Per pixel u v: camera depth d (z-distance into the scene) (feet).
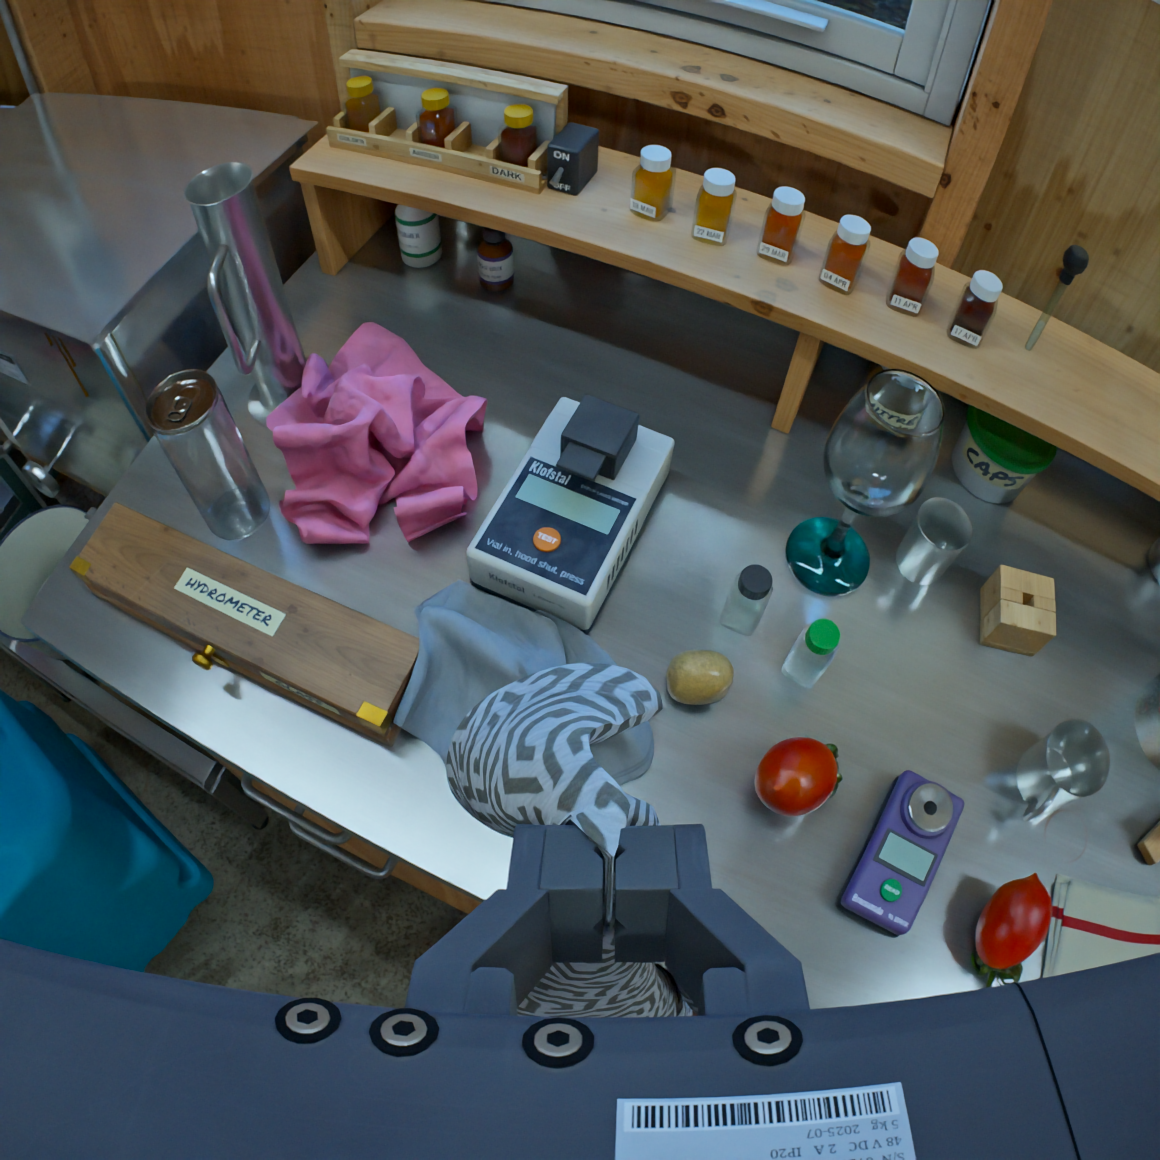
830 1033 0.288
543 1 2.315
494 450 2.523
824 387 2.655
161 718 2.134
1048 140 1.982
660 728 2.136
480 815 0.762
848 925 1.897
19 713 3.720
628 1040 0.295
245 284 2.094
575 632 2.208
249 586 2.128
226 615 2.090
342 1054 0.287
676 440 2.545
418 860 1.978
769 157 2.554
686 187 2.360
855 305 2.138
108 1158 0.230
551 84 2.155
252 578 2.139
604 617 2.277
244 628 2.074
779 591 2.314
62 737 4.319
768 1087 0.268
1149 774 2.042
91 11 3.005
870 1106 0.253
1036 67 1.810
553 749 0.536
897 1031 0.283
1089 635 2.250
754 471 2.496
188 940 4.542
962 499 2.464
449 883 1.968
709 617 2.278
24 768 3.296
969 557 2.369
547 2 2.313
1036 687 2.177
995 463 2.304
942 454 2.542
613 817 0.453
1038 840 1.974
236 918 4.624
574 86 2.633
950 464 2.525
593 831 0.446
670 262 2.194
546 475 2.259
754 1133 0.250
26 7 2.775
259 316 2.207
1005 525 2.424
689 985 0.409
